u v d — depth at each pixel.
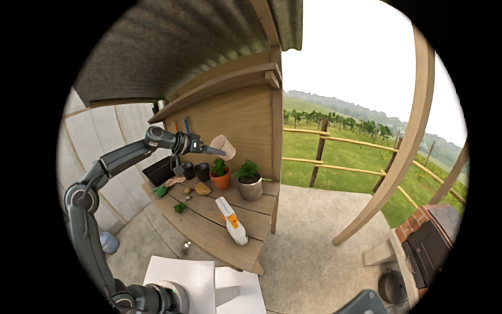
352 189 1.520
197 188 0.552
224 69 0.384
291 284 0.542
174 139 0.197
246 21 0.155
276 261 0.762
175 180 0.665
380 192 0.406
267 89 0.396
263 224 0.381
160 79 0.353
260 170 0.648
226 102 0.484
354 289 0.324
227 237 0.327
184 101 0.412
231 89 0.407
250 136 0.549
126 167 0.107
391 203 0.998
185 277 0.172
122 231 0.615
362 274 0.409
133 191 1.008
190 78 0.501
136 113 0.905
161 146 0.178
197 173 0.598
